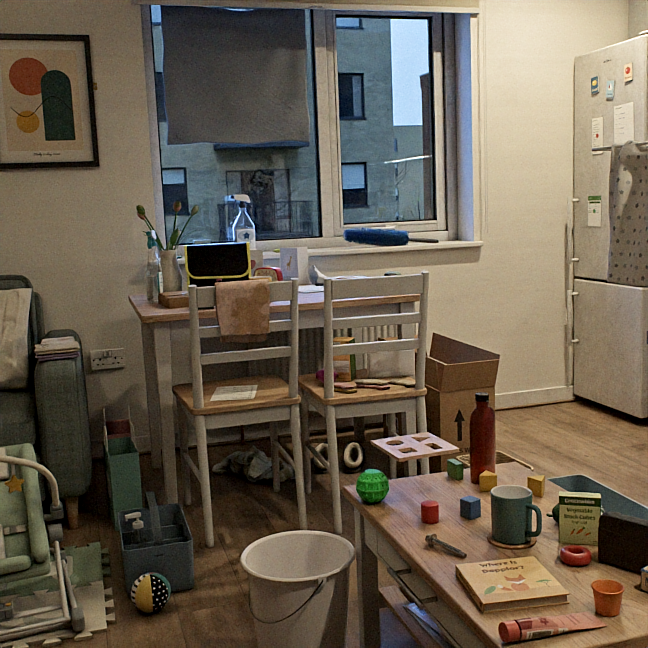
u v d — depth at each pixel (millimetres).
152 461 3515
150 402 3465
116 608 2294
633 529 1457
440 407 3122
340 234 4072
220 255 3302
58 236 3511
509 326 4200
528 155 4108
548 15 4042
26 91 3391
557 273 4242
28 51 3374
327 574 1865
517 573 1449
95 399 3643
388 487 1858
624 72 3711
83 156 3488
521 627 1253
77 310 3573
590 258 4083
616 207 1679
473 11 3899
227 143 3845
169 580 2362
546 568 1504
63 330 3450
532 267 4195
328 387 2709
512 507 1583
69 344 2823
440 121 4149
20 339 3107
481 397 1946
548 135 4126
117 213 3570
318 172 3999
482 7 3937
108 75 3487
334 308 3022
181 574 2370
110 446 3018
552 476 3211
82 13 3427
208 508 2670
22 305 3141
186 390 2926
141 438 3710
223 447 3777
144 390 3701
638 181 1644
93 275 3573
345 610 1954
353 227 4087
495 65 3994
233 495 3148
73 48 3422
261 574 2063
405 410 2801
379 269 3955
